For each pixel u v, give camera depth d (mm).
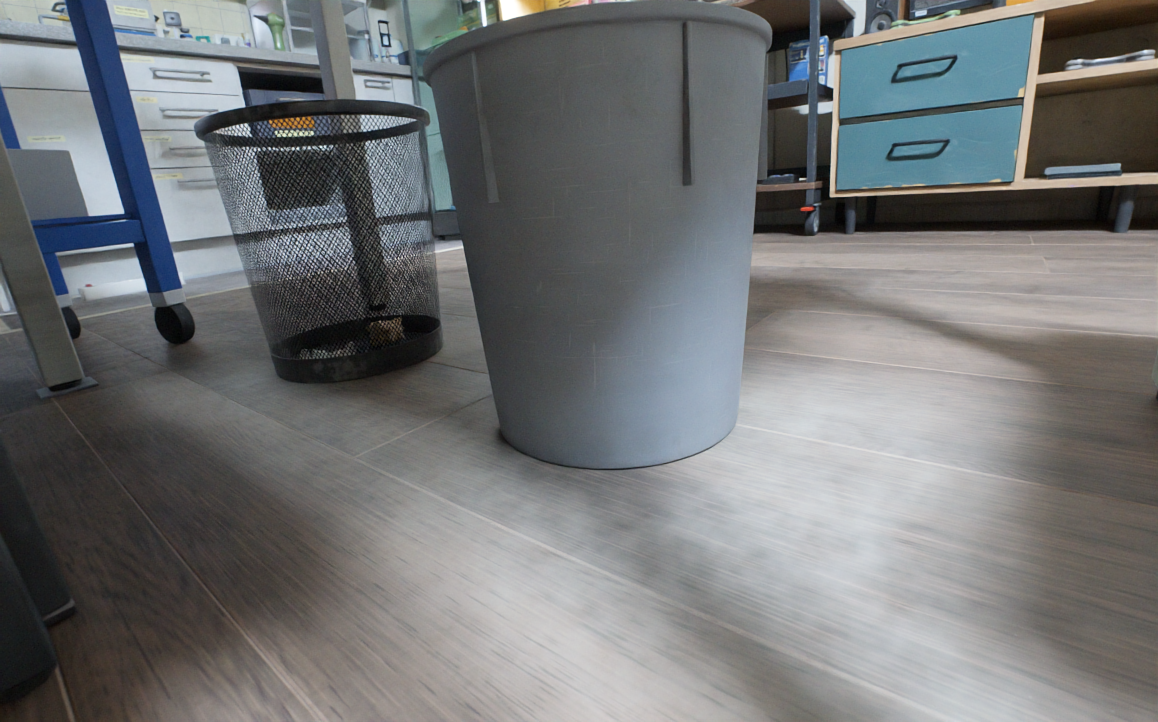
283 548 304
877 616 219
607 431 349
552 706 194
